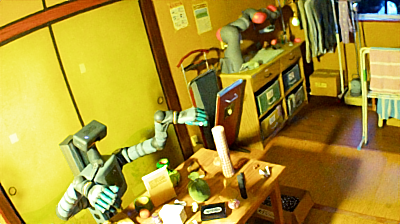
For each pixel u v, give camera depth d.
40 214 1.856
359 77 3.391
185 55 2.650
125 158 1.669
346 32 3.240
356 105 3.484
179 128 2.851
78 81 2.037
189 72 2.899
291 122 3.482
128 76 2.384
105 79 2.219
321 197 2.249
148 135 2.602
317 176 2.499
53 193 1.951
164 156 2.765
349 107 3.481
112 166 1.532
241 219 1.304
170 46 2.681
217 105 2.574
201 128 2.819
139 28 2.409
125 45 2.325
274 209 1.674
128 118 2.424
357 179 2.315
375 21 3.249
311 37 3.546
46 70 1.854
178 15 2.708
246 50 3.576
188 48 2.855
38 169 1.852
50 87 1.894
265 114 3.291
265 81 2.985
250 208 1.351
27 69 1.735
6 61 1.597
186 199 1.501
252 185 1.496
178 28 2.727
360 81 3.522
